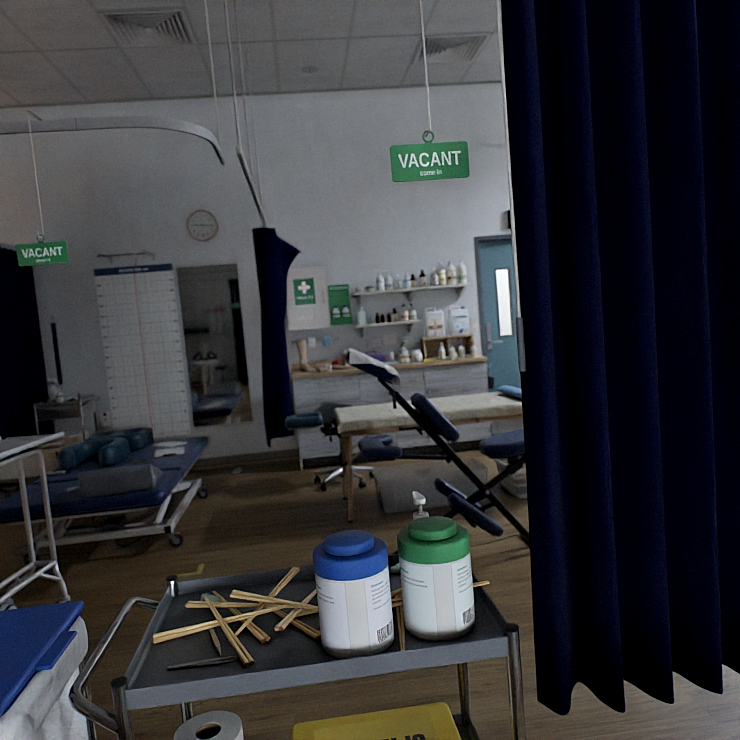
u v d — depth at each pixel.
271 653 1.032
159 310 6.311
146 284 6.280
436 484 3.667
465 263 6.611
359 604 0.980
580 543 1.520
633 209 1.391
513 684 0.975
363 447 3.383
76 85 5.685
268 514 4.716
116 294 6.257
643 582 1.484
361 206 6.454
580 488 1.490
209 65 5.500
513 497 4.612
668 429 1.521
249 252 6.369
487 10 4.928
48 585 3.699
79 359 6.271
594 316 1.388
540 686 1.506
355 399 6.013
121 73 5.511
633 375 1.442
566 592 1.530
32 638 1.116
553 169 1.461
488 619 1.082
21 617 1.207
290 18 4.781
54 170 6.118
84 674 0.983
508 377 6.839
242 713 2.310
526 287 1.410
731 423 1.505
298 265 6.430
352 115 6.378
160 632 1.107
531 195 1.367
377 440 3.512
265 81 5.970
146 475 3.744
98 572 3.838
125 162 6.181
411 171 1.539
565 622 1.464
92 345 6.274
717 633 1.474
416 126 6.454
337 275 6.479
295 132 6.331
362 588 0.980
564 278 1.465
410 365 6.019
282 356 5.374
